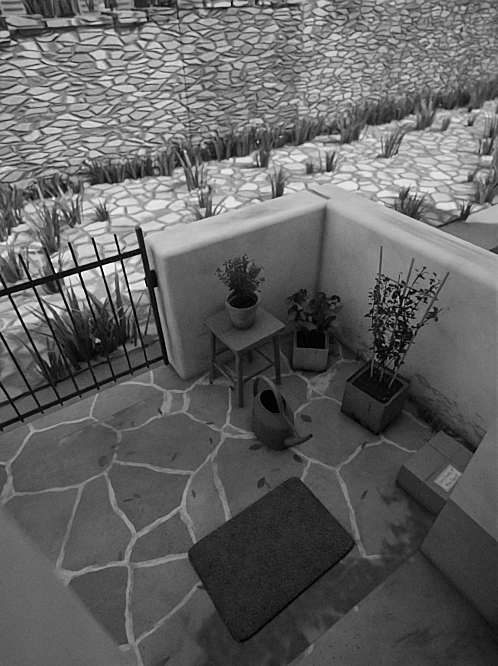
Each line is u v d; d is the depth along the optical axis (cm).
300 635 146.9
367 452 203.9
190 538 173.9
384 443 207.6
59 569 165.8
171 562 166.8
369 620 149.9
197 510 183.2
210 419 221.9
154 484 193.4
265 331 209.2
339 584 159.1
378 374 214.8
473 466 126.9
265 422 198.2
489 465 121.4
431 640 144.9
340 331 263.5
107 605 155.6
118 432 216.7
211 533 174.1
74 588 160.3
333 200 232.9
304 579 159.6
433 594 155.8
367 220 212.4
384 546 169.5
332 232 235.0
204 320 217.4
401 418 219.3
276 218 217.7
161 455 205.4
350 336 256.6
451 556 152.5
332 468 197.6
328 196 237.5
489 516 128.9
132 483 194.0
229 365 253.4
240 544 170.2
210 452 206.0
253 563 164.5
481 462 123.6
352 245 225.1
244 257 200.5
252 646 144.8
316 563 163.9
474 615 150.3
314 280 261.0
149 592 158.6
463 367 192.7
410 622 149.2
